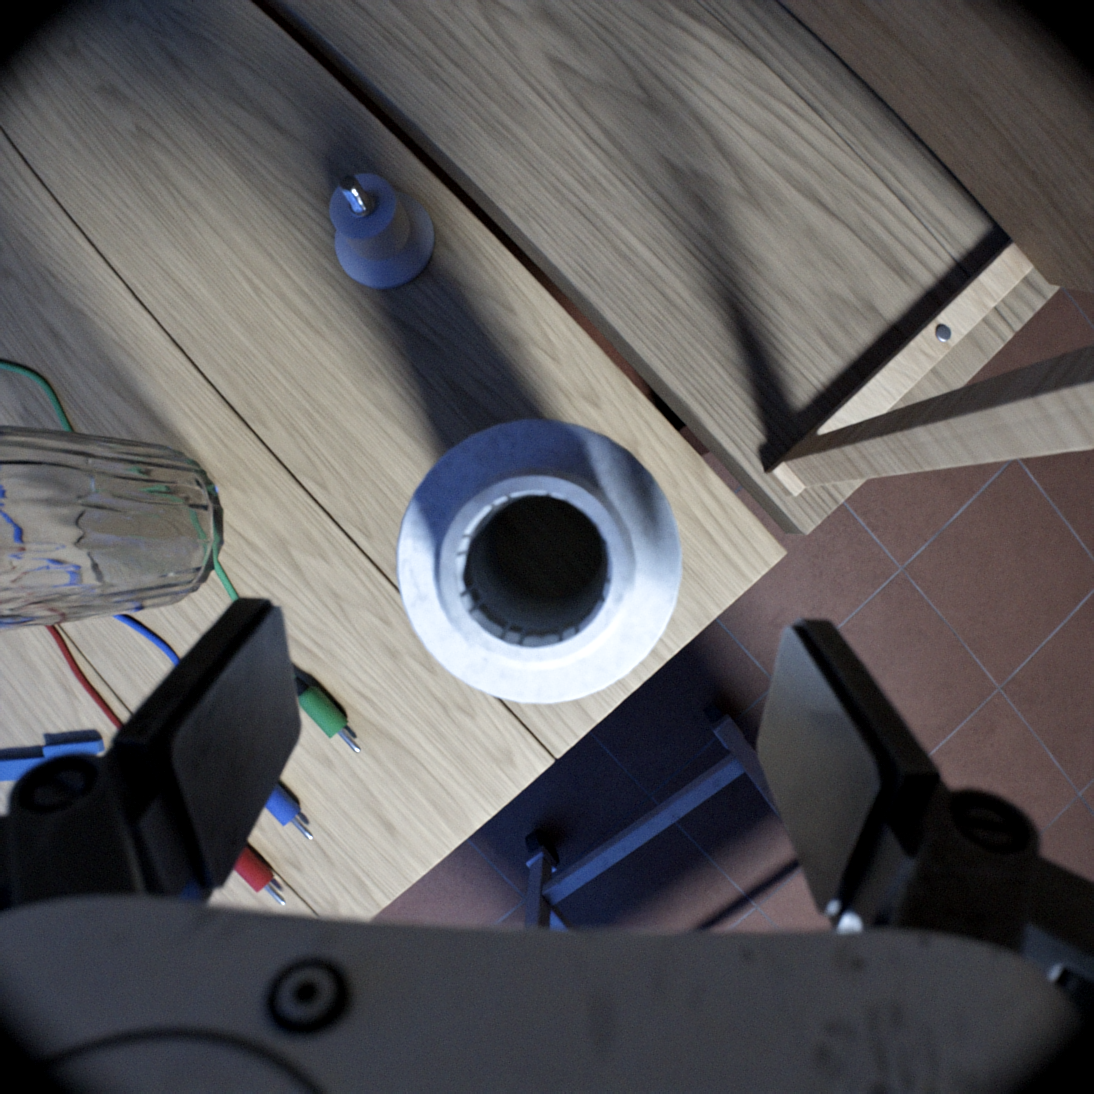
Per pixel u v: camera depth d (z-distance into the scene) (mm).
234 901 312
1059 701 1081
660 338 294
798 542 1086
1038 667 1080
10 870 56
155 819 74
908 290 289
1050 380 120
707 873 1115
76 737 311
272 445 302
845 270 289
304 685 298
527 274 294
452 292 296
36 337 304
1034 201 201
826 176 288
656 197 291
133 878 58
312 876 310
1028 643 1079
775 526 1086
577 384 296
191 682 84
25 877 56
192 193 298
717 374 293
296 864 310
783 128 287
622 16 287
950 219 286
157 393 302
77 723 311
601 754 1112
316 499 307
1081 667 1077
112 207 299
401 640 303
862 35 214
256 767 100
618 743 1110
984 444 149
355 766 307
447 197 294
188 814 79
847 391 292
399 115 302
